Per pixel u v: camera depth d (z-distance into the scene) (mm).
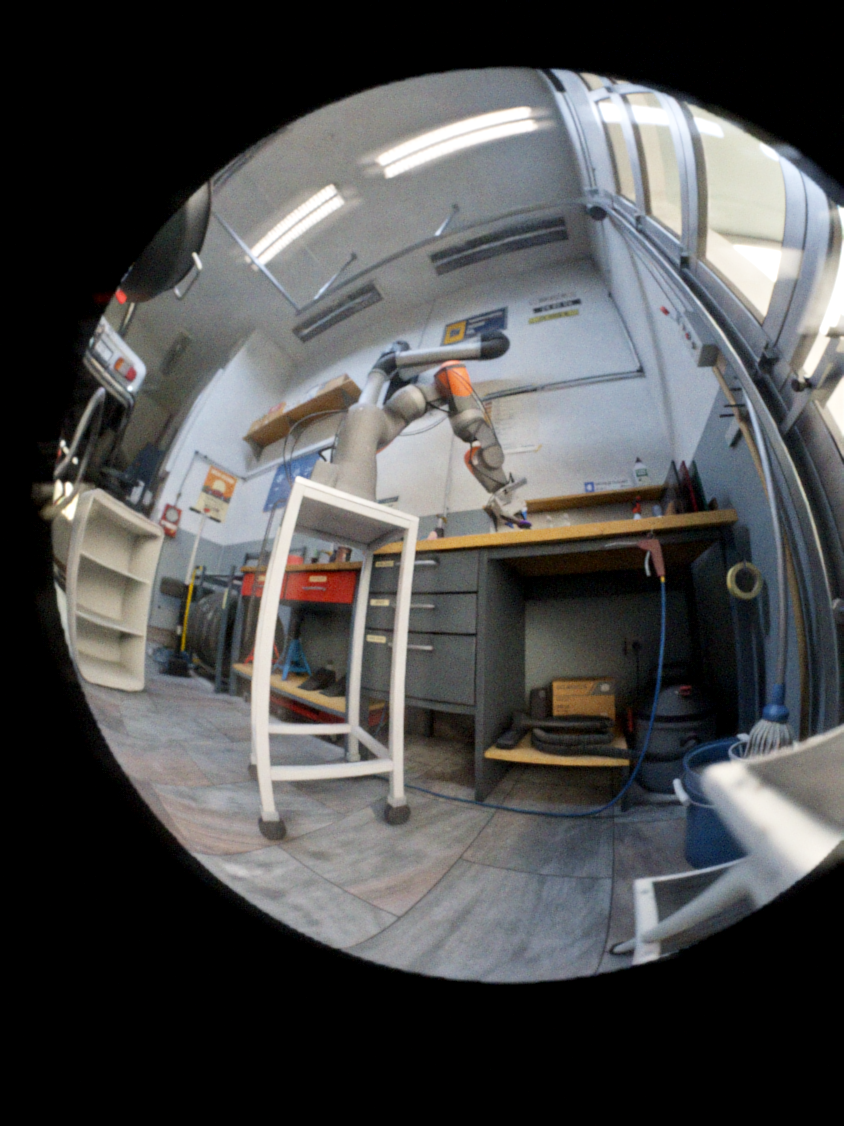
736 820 63
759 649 700
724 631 978
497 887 341
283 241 1949
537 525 1600
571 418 1829
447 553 1061
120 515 682
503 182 1830
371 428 920
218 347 3074
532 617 1459
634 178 683
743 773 91
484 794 735
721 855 270
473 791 791
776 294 353
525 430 1890
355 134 1019
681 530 864
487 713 857
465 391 1115
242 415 2978
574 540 959
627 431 1679
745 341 534
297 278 2514
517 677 1209
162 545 1918
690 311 813
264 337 3148
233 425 2857
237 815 335
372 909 217
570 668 1316
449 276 2854
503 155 1541
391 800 567
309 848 345
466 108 971
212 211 695
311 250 2225
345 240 2227
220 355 3226
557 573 1426
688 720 718
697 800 379
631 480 1532
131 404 1291
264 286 2459
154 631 1683
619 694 1207
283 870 231
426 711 1367
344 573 1242
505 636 1116
